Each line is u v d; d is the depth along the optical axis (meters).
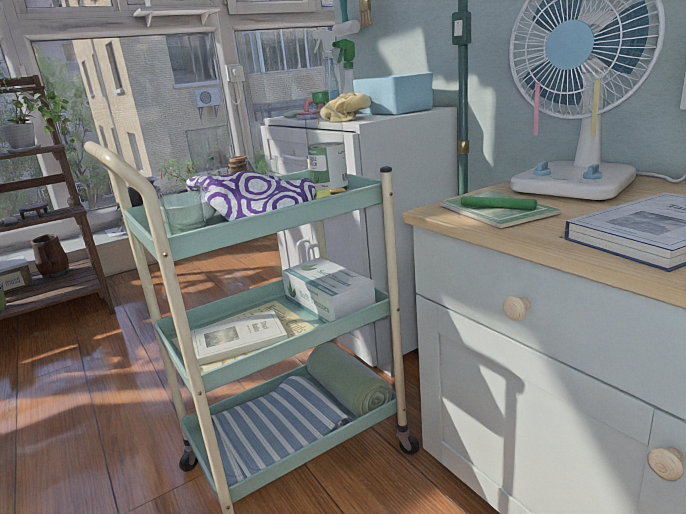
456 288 0.825
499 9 1.107
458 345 0.873
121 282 2.369
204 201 0.860
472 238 0.741
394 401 1.093
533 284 0.683
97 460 1.223
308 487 1.076
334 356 1.192
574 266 0.603
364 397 1.064
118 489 1.127
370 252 1.255
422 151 1.264
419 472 1.084
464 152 1.124
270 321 0.997
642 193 0.830
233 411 1.132
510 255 0.704
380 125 1.169
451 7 1.221
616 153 0.973
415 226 0.874
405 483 1.060
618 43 0.805
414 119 1.222
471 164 1.308
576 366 0.659
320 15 3.027
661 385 0.564
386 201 0.912
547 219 0.753
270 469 0.948
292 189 0.847
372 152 1.177
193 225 0.890
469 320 0.820
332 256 1.406
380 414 1.083
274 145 1.534
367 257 1.257
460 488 1.033
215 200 0.838
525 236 0.693
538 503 0.808
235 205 0.831
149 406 1.412
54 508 1.093
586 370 0.647
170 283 0.720
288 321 1.023
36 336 1.911
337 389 1.121
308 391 1.148
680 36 0.827
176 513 1.046
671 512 0.599
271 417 1.116
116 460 1.217
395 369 1.053
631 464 0.635
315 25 3.050
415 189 1.284
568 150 1.059
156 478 1.147
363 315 0.978
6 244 2.427
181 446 1.241
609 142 0.979
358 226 1.225
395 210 1.265
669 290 0.514
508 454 0.839
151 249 0.755
